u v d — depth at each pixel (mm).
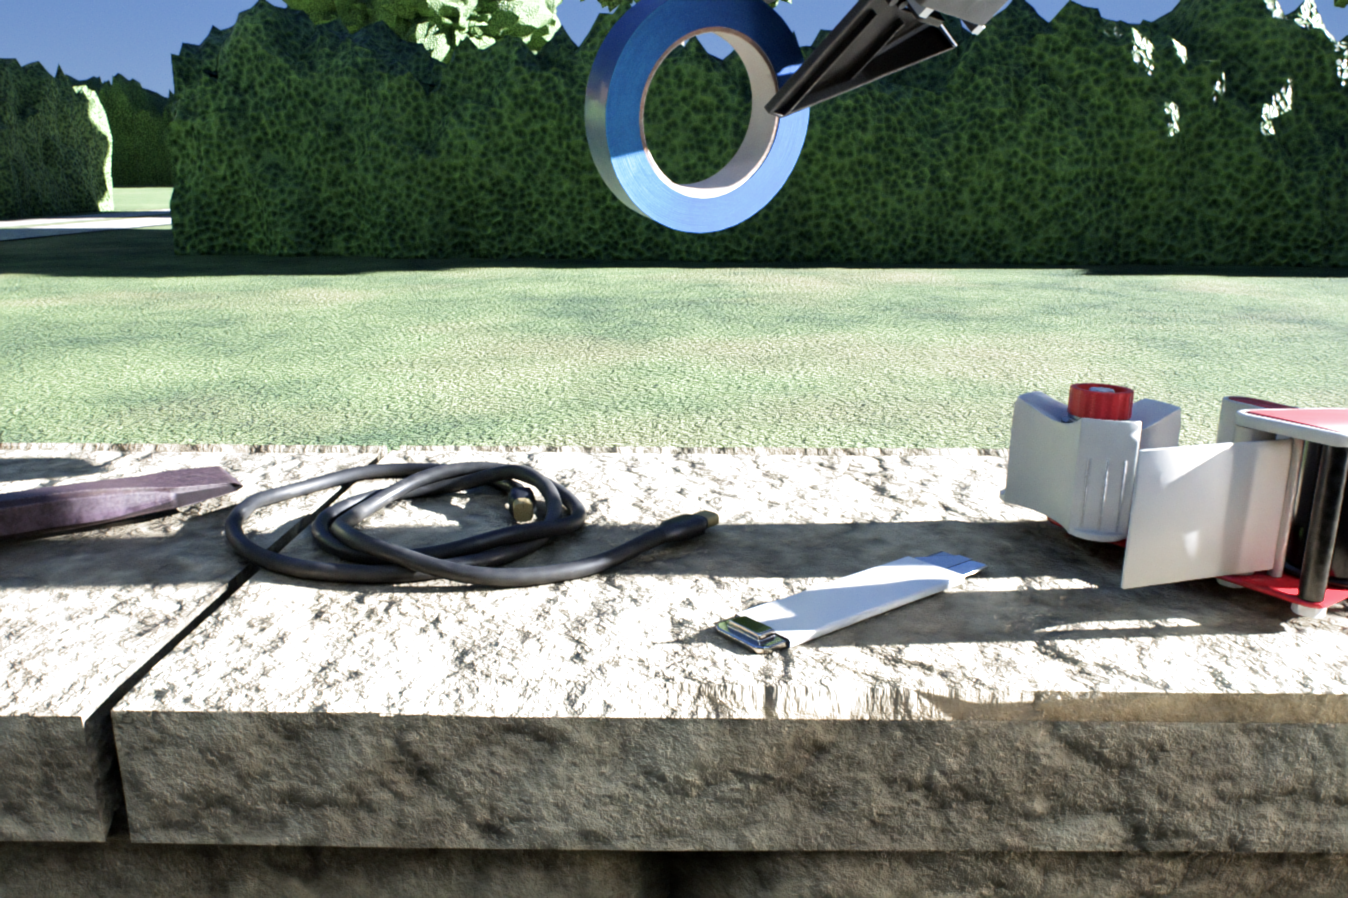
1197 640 366
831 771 318
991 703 332
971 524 485
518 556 432
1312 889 352
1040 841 324
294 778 321
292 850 360
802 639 360
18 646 357
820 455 615
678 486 540
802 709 331
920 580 407
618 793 321
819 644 361
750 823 323
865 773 318
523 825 323
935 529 479
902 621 381
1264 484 383
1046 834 323
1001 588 411
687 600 397
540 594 400
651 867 365
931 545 458
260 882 362
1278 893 352
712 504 511
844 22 504
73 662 345
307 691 327
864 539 465
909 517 495
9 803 324
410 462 579
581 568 413
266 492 500
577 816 322
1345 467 360
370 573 405
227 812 325
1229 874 348
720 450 618
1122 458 420
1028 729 314
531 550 439
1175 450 364
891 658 352
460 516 489
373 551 409
